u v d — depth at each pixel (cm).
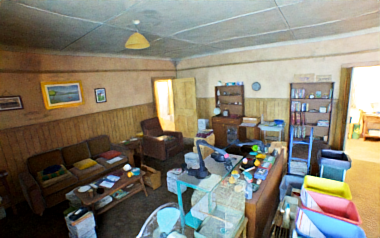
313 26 283.0
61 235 219.4
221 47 456.8
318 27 289.4
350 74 305.7
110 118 433.3
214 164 244.3
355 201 245.3
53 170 274.5
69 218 191.0
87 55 373.2
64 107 345.1
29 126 298.1
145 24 240.1
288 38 369.3
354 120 496.4
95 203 246.6
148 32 278.0
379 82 449.5
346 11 223.2
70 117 355.5
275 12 219.2
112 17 201.8
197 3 186.0
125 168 309.3
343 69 349.8
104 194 235.7
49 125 323.9
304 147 352.5
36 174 291.5
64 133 347.2
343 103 366.4
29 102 297.1
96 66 393.7
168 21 237.0
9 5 156.6
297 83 382.5
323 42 361.6
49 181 264.7
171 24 250.8
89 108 388.9
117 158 368.1
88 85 382.7
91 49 347.8
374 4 209.9
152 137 448.7
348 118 296.2
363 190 267.7
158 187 329.8
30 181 253.0
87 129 387.1
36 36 236.6
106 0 159.8
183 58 590.8
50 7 162.3
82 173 306.3
